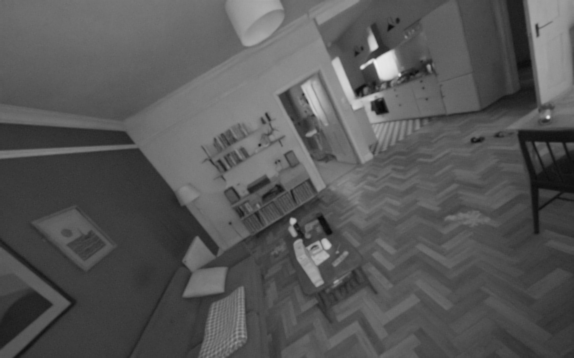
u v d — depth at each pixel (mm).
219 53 2885
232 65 3343
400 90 4769
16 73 1437
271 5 1524
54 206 1638
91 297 1511
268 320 2067
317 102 4323
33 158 1703
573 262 1251
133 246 2130
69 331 1292
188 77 3039
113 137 2900
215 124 3522
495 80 3408
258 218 3802
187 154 3548
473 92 3423
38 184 1622
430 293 1513
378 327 1499
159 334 1600
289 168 3736
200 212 3824
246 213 3636
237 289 1943
